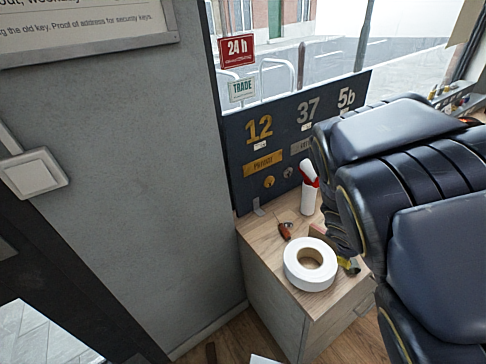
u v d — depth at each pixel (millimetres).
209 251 847
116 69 435
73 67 400
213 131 616
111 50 408
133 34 420
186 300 913
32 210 469
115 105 462
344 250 439
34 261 530
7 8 328
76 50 383
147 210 619
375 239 82
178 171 614
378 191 84
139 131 511
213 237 822
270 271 718
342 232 314
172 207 660
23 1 332
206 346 1103
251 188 855
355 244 99
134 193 575
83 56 392
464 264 68
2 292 524
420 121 101
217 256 889
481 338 62
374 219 82
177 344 1035
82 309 669
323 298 622
